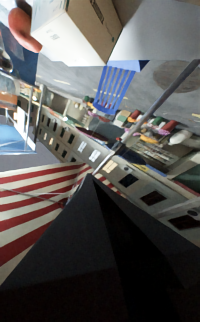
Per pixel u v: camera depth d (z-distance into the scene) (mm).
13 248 644
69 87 4204
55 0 139
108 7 147
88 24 150
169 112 2037
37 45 281
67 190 1552
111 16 156
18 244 680
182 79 432
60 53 244
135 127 590
